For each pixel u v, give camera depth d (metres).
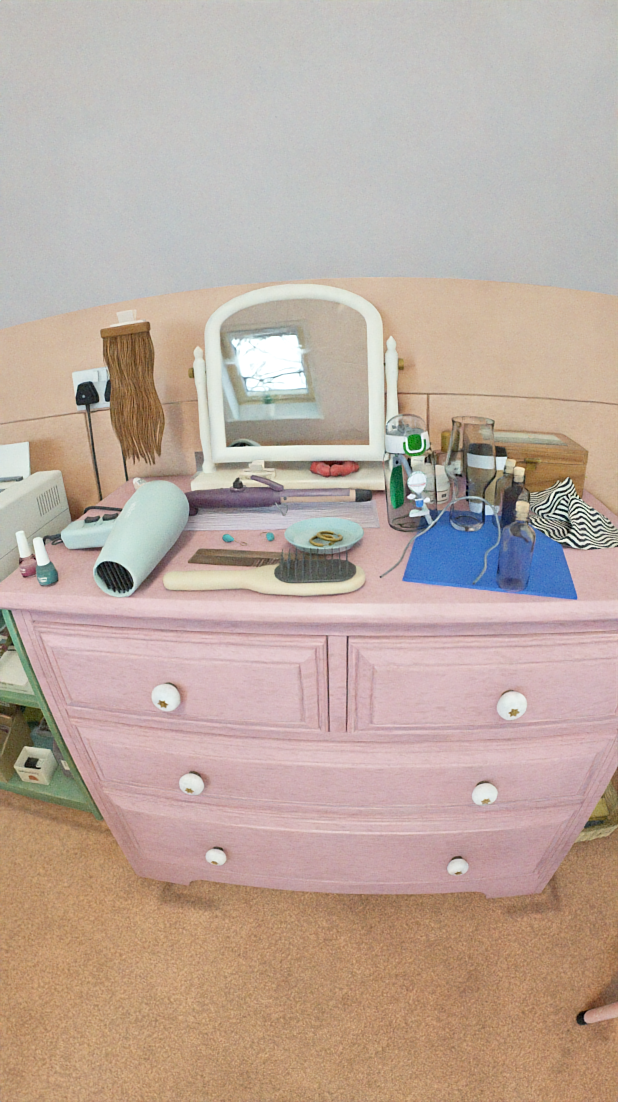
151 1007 0.646
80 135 0.525
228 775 0.687
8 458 0.968
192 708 0.633
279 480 0.869
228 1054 0.564
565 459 0.764
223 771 0.685
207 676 0.604
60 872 0.927
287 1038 0.597
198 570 0.595
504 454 0.701
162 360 0.962
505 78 0.415
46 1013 0.593
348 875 0.790
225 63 0.435
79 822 1.071
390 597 0.546
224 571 0.585
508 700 0.536
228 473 0.928
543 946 0.700
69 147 0.543
